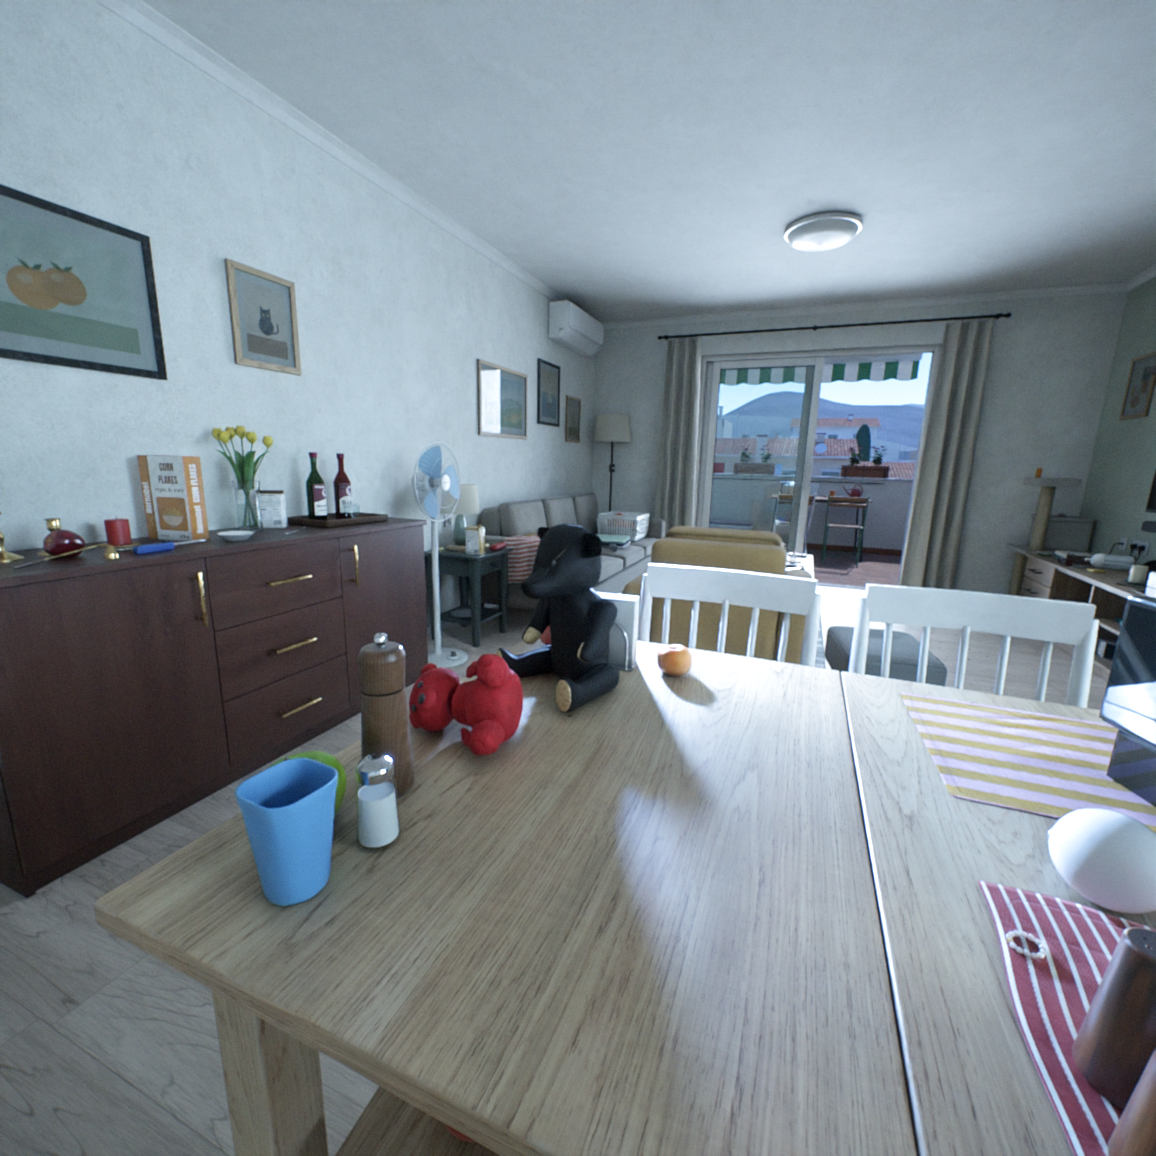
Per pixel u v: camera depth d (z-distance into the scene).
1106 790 0.631
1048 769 0.673
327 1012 0.359
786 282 4.157
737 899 0.461
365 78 2.029
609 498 5.631
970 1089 0.324
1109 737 0.759
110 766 1.489
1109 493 3.955
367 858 0.498
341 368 2.629
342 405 2.657
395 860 0.496
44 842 1.370
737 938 0.423
